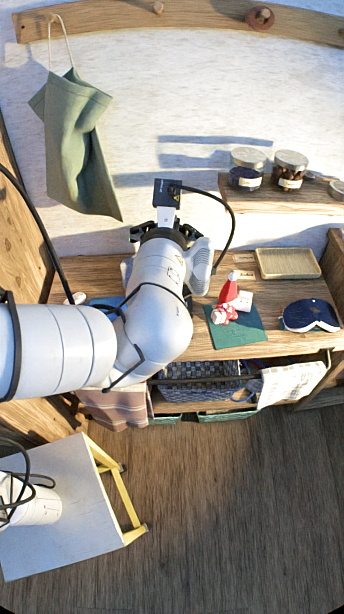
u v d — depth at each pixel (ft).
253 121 2.222
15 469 2.087
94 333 0.741
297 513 3.538
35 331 0.620
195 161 2.506
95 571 3.069
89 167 2.351
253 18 1.435
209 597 2.869
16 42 1.589
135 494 3.794
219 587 2.950
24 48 1.635
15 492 1.413
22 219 2.544
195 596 2.882
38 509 1.552
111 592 2.899
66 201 2.526
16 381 0.574
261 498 3.722
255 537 3.371
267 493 3.763
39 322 0.641
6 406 2.104
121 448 4.211
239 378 2.503
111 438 4.302
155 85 1.982
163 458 4.129
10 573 1.567
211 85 1.992
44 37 1.556
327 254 3.238
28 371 0.593
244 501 3.710
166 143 2.366
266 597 2.824
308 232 3.168
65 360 0.660
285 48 1.732
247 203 2.284
